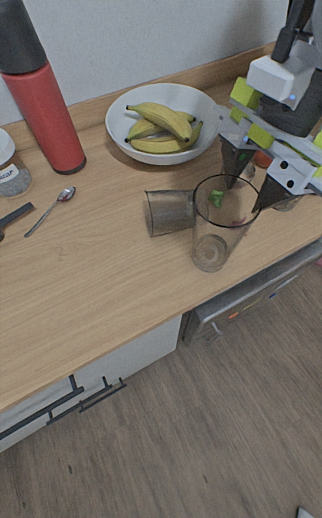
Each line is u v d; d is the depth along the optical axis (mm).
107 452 1027
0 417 468
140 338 521
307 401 1107
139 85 587
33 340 376
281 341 1226
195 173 534
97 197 505
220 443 1038
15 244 455
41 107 401
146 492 970
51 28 444
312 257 745
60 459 1019
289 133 244
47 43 457
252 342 1225
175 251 446
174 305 400
